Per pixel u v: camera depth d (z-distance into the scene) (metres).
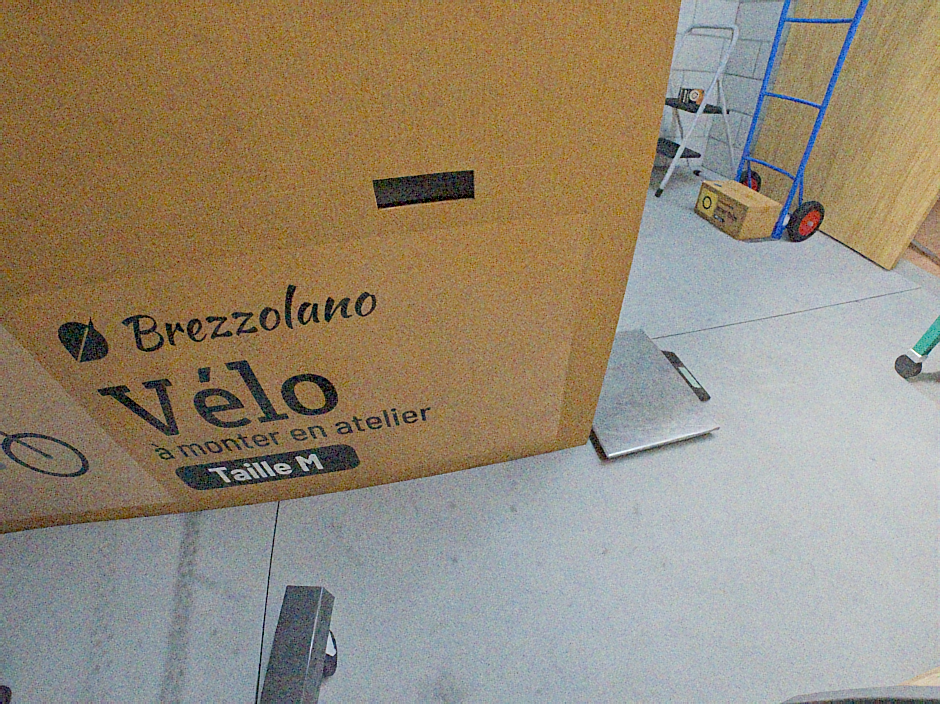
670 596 0.612
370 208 0.438
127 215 0.374
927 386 0.937
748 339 1.127
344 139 0.385
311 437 0.661
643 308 1.261
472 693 0.516
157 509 0.713
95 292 0.415
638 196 0.499
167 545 0.679
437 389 0.649
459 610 0.613
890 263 1.416
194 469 0.655
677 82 2.154
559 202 0.483
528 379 0.681
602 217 0.509
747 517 0.710
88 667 0.511
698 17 1.930
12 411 0.489
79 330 0.439
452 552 0.691
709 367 1.042
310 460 0.701
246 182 0.388
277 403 0.595
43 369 0.460
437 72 0.364
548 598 0.624
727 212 1.660
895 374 0.982
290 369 0.558
